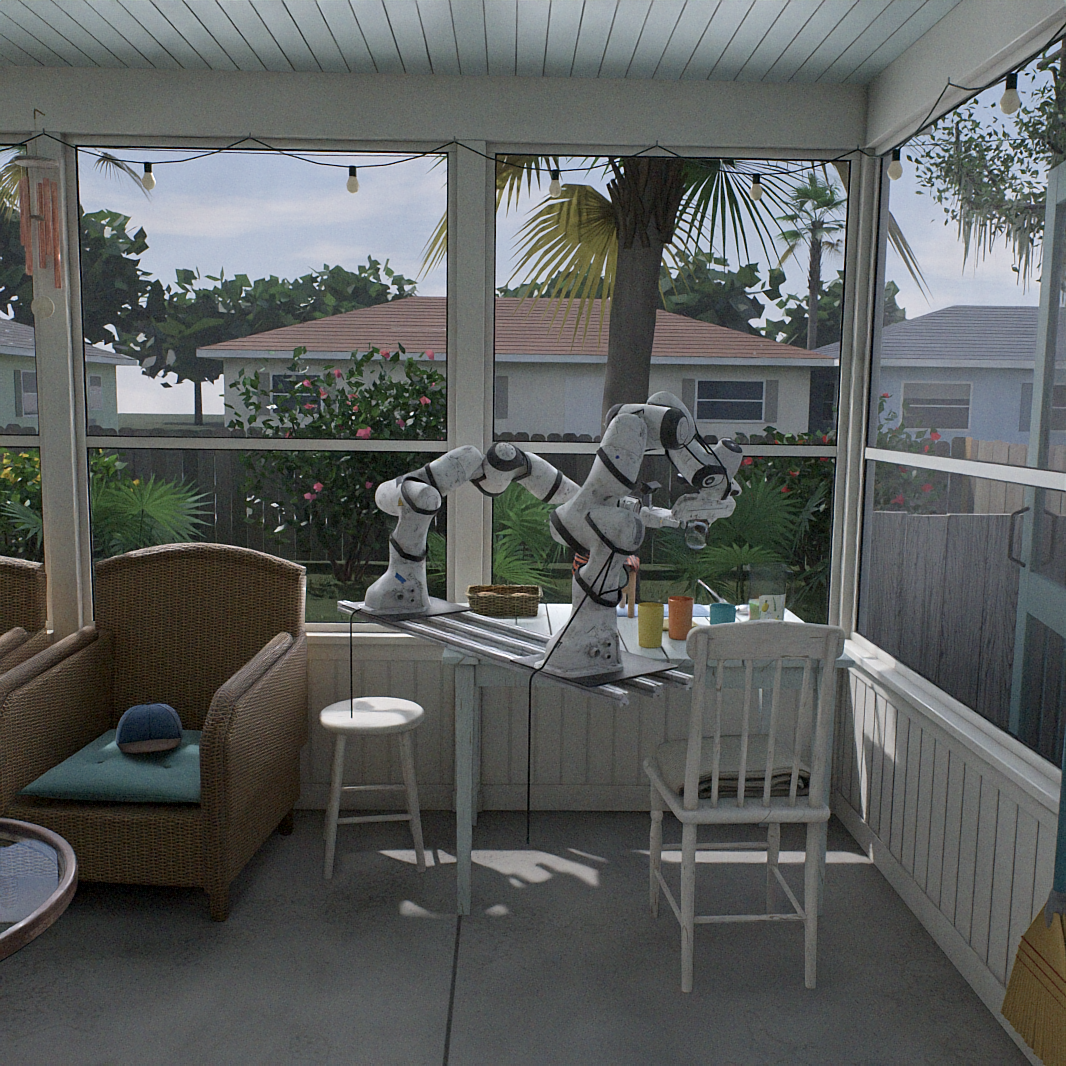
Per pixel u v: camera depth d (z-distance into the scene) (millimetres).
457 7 2688
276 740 3042
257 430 9365
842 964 2604
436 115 3265
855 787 3373
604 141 3286
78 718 3133
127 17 2792
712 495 3011
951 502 9584
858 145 3268
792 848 3281
